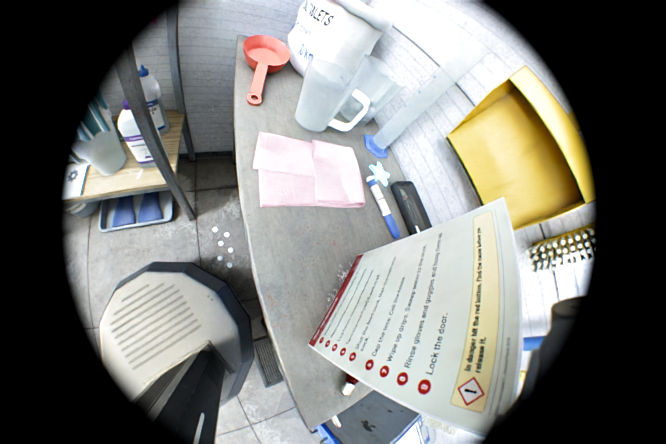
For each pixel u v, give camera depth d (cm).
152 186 43.2
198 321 43.4
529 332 20.3
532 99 13.9
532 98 13.9
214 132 75.4
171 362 34.5
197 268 53.4
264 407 57.0
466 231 12.2
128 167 39.7
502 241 8.7
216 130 74.9
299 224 25.6
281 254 22.8
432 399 5.9
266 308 19.5
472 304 8.1
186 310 42.8
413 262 15.6
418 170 40.9
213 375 31.0
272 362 67.2
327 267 25.1
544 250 17.5
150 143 30.3
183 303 43.1
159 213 65.3
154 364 31.5
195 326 42.4
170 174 42.7
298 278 22.7
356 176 32.2
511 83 16.5
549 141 15.4
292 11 37.4
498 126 21.8
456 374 6.0
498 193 23.7
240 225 84.9
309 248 24.9
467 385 5.2
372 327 13.8
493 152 23.4
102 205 49.0
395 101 42.2
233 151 84.4
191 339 40.3
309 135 33.3
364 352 12.2
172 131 51.1
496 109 21.3
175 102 51.7
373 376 9.8
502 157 22.3
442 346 7.8
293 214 25.7
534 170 18.3
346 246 27.9
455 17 21.5
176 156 49.5
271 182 25.8
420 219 39.7
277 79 36.2
